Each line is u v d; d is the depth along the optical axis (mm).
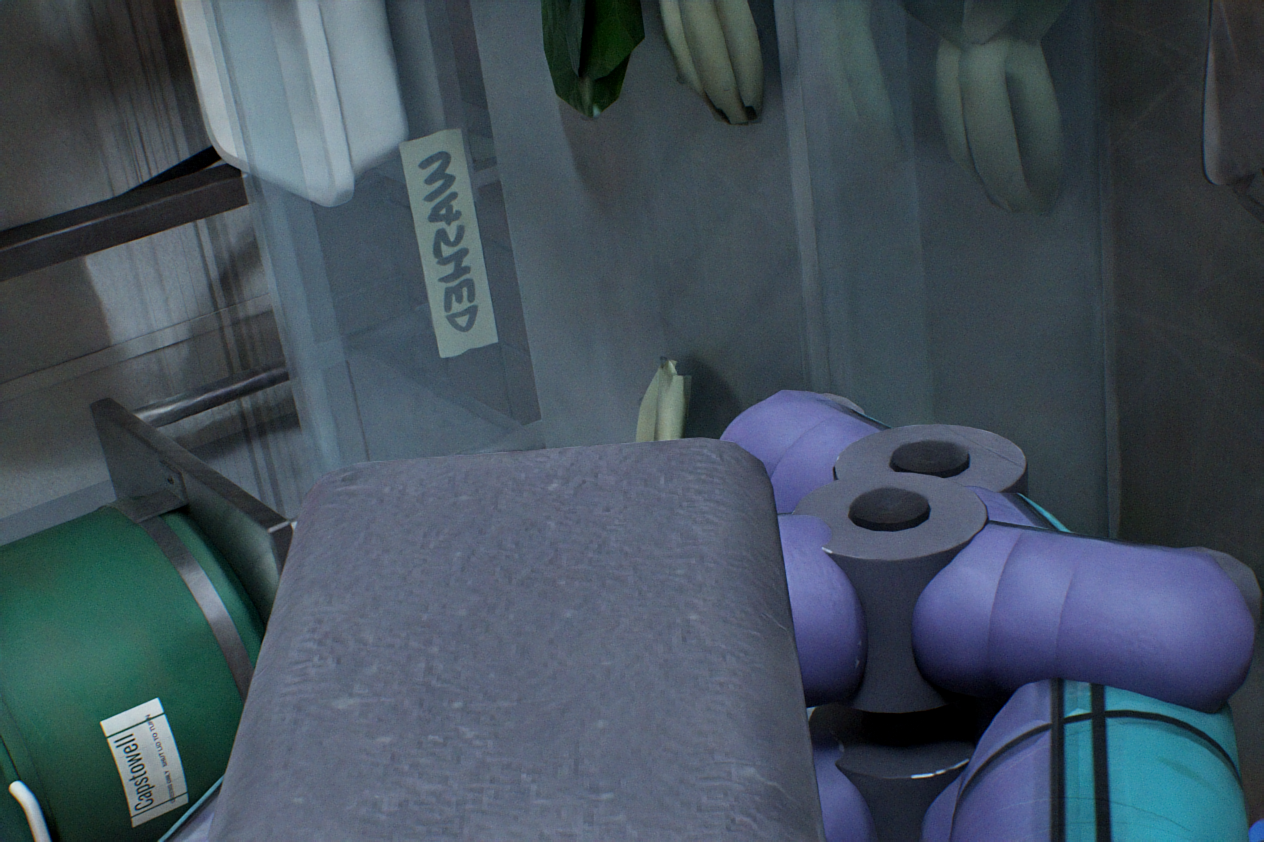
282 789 51
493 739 52
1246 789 602
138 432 2703
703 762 50
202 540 2580
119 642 2476
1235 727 596
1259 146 463
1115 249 561
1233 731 117
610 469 65
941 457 140
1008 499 135
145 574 2530
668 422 742
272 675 56
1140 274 557
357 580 60
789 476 145
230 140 2486
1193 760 108
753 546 61
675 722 52
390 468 66
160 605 2510
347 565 61
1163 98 527
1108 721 109
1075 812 102
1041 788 105
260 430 3034
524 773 51
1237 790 110
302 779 51
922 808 123
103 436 2805
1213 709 114
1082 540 116
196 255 2886
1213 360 548
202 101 2470
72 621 2473
